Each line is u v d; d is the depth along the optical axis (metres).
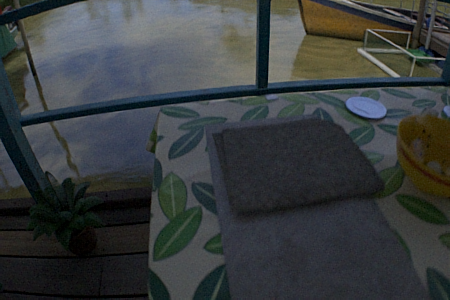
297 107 0.547
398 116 0.520
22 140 0.943
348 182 0.354
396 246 0.292
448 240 0.289
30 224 0.922
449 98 0.591
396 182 0.378
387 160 0.416
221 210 0.349
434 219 0.318
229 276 0.278
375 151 0.435
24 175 0.996
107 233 1.177
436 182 0.300
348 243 0.303
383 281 0.259
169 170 0.412
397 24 4.542
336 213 0.338
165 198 0.368
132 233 1.182
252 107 0.549
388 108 0.544
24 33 3.735
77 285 0.961
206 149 0.449
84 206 0.949
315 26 4.965
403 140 0.400
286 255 0.296
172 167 0.417
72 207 0.985
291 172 0.378
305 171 0.379
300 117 0.514
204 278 0.279
